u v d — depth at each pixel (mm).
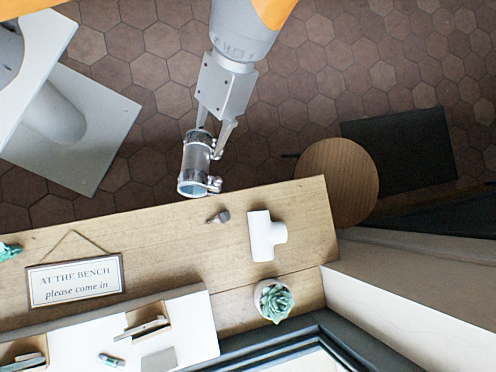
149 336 568
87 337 563
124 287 647
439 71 1696
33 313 610
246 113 1421
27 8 164
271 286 675
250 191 731
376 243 847
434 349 439
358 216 1014
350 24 1583
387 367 484
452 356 410
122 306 617
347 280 644
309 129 1490
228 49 437
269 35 426
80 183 1226
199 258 693
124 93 1301
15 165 1190
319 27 1539
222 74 476
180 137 1345
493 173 1738
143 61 1327
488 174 1729
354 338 588
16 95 639
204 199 704
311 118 1496
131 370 576
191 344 605
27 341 532
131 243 661
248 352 638
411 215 1295
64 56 1255
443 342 420
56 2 179
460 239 745
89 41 1281
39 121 918
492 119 1763
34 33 655
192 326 607
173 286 676
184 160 578
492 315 384
